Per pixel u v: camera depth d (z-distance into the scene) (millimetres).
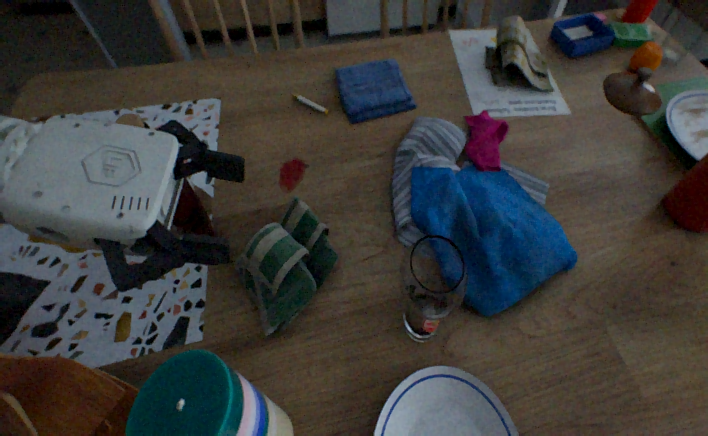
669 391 420
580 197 568
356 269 486
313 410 393
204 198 537
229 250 310
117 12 1317
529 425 394
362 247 504
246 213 527
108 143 293
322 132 622
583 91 712
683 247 525
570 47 759
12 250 481
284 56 735
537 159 608
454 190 524
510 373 422
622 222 545
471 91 697
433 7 2093
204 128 615
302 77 701
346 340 435
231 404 214
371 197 551
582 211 553
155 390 214
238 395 227
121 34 1364
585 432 393
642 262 509
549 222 512
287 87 683
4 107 1694
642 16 821
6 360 341
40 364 348
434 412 390
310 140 611
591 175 594
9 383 334
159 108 637
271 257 436
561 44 781
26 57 1891
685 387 423
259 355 421
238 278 472
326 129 626
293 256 440
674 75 748
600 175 595
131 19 1350
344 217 530
